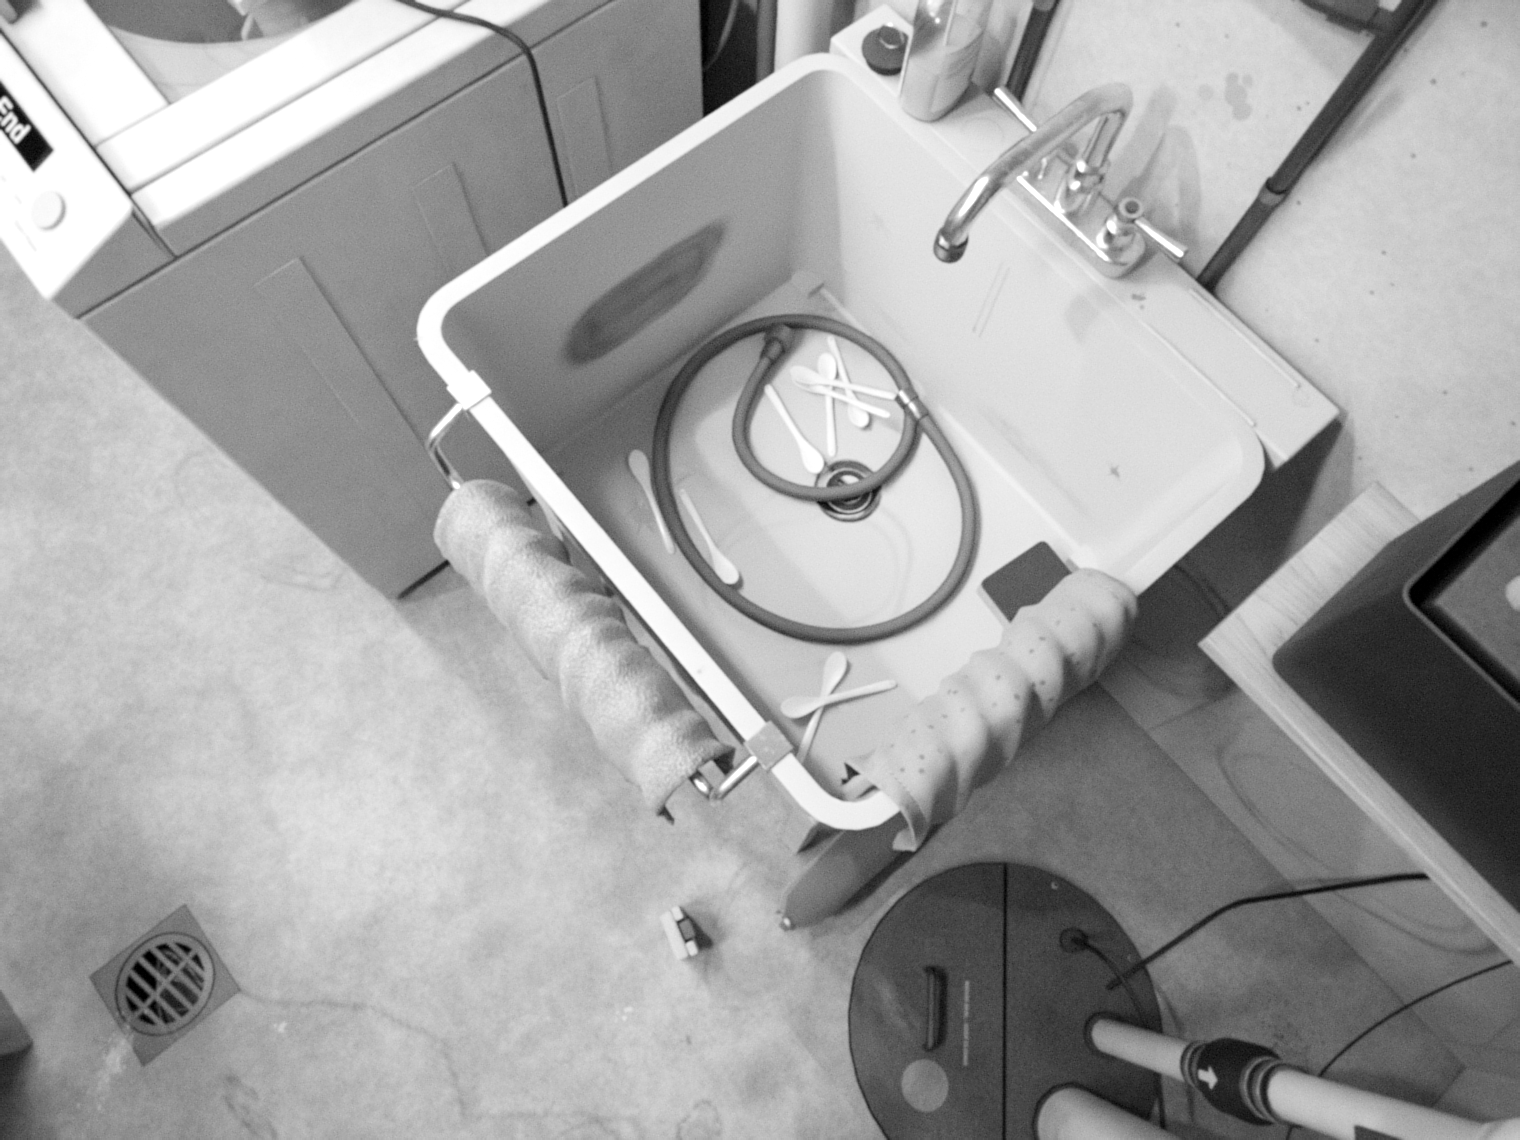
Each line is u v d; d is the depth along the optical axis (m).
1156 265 0.941
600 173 1.194
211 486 1.759
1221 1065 1.093
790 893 1.481
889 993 1.537
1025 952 1.561
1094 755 1.656
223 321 0.983
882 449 1.220
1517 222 0.700
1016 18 0.939
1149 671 1.528
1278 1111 1.008
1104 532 1.129
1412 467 0.902
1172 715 1.558
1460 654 0.681
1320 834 1.430
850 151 1.072
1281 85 0.774
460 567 0.985
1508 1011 1.332
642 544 1.172
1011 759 0.819
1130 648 1.530
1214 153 0.860
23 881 1.543
